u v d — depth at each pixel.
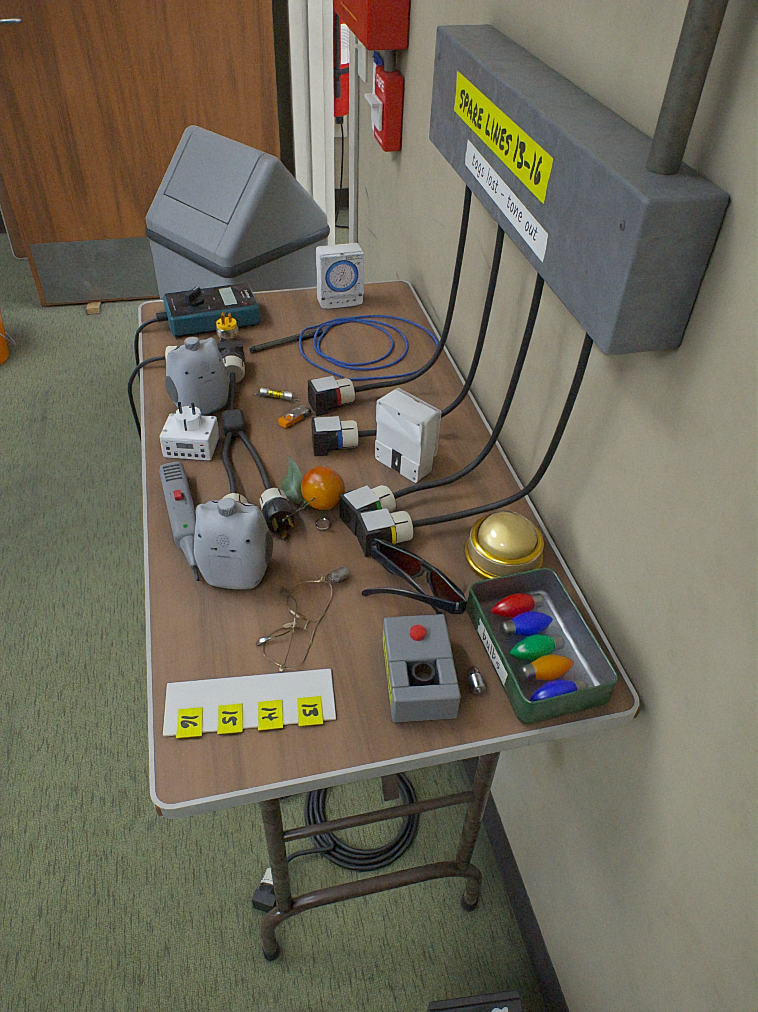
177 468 1.061
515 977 1.357
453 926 1.415
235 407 1.216
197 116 2.627
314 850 1.488
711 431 0.672
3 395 2.562
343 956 1.374
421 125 1.348
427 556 0.995
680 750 0.795
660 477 0.761
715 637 0.708
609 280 0.659
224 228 1.917
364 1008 1.317
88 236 2.825
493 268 0.995
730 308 0.626
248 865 1.484
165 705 0.823
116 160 2.669
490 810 1.510
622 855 0.964
